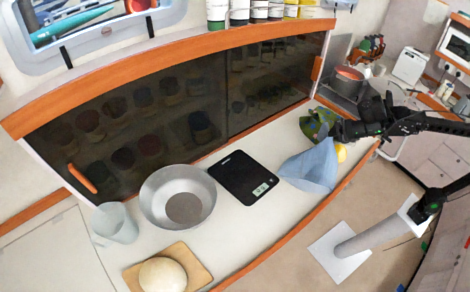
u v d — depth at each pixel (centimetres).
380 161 189.6
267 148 86.3
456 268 62.4
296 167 70.8
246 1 52.3
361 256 124.7
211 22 53.4
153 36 52.1
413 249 121.2
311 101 109.7
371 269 116.9
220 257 56.5
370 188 168.1
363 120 49.2
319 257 128.3
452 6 88.6
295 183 74.5
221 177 74.6
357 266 119.5
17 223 53.4
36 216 59.3
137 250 56.4
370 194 163.7
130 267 52.1
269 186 72.0
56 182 62.0
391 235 76.9
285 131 93.2
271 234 61.6
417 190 161.7
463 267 57.4
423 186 161.7
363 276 114.1
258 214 66.6
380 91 88.4
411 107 139.1
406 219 65.9
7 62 29.9
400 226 70.6
